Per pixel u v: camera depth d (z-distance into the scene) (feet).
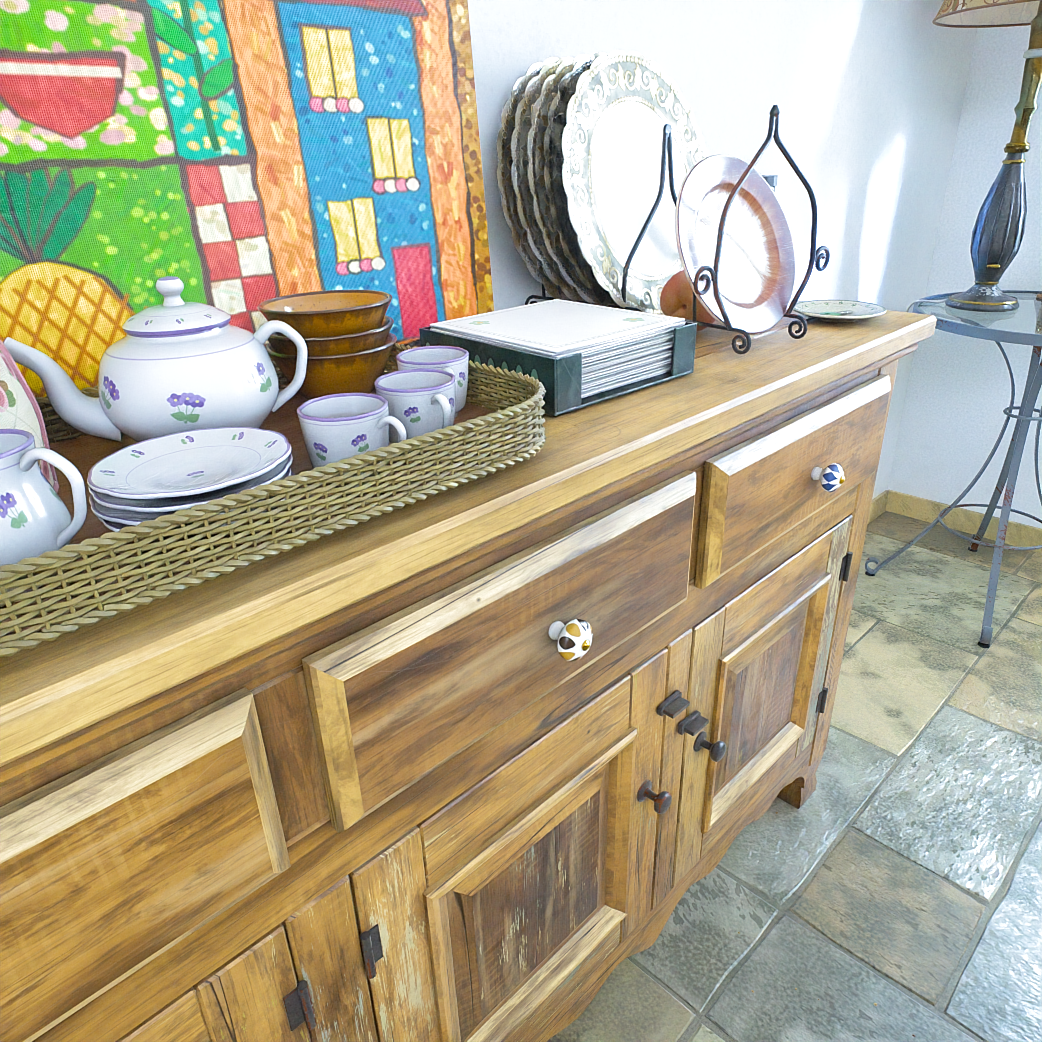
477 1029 2.683
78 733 1.281
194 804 1.472
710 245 2.910
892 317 3.458
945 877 4.209
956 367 7.452
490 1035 2.702
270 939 1.814
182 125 2.145
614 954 3.283
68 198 1.997
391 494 1.645
